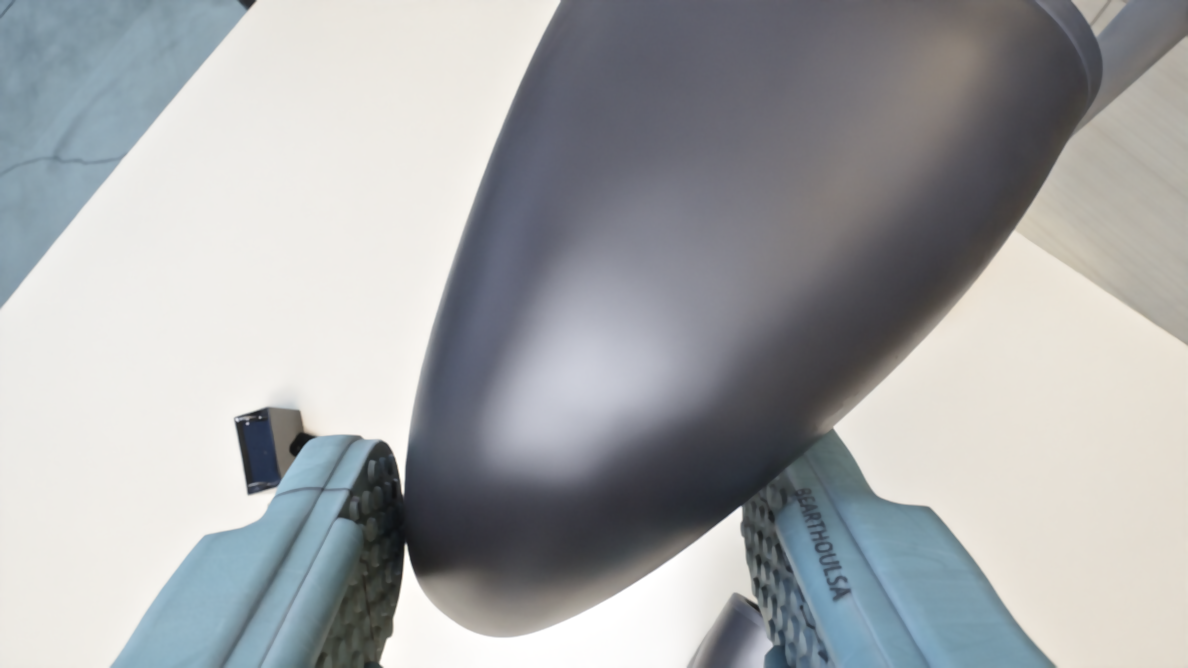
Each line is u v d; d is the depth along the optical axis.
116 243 0.510
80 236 0.517
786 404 0.073
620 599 0.407
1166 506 0.367
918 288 0.075
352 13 0.510
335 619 0.076
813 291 0.072
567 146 0.076
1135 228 1.103
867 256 0.073
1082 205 1.123
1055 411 0.385
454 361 0.076
